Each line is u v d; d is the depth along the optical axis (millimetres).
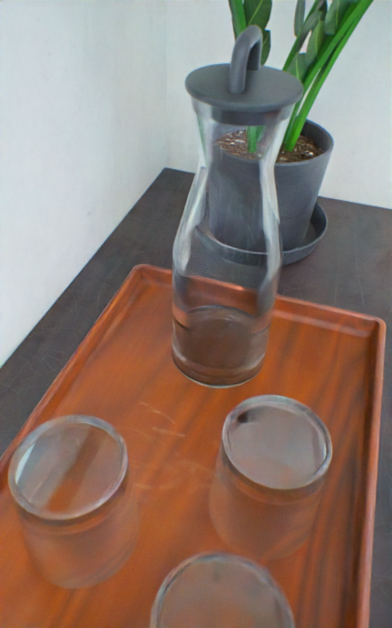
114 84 602
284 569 365
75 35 500
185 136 806
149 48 674
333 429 455
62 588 350
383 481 428
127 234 683
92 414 456
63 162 532
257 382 491
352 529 387
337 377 500
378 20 632
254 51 342
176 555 369
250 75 343
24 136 459
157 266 633
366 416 460
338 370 506
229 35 695
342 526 390
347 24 477
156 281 591
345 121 718
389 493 420
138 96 675
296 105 548
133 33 619
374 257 665
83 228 609
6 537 374
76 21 496
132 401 468
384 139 718
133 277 571
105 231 672
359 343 536
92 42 533
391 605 358
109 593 349
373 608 356
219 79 335
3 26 401
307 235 690
